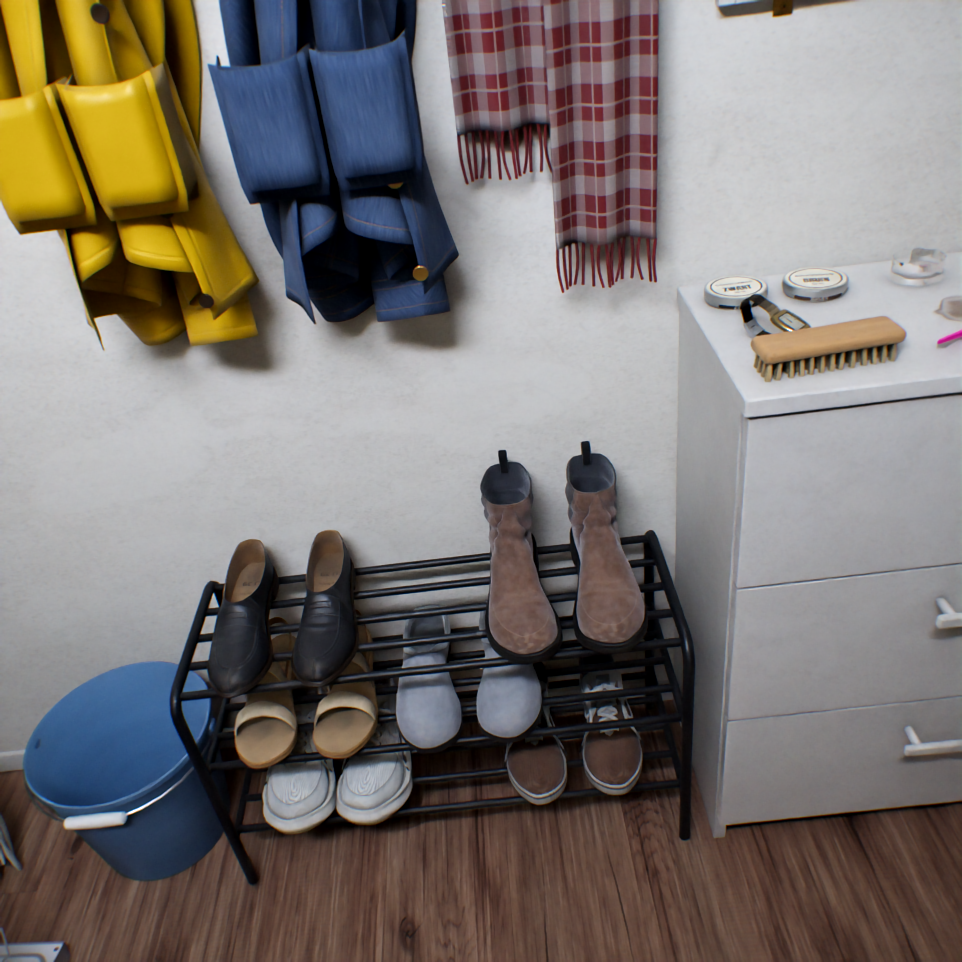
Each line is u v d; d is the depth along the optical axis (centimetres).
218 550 135.9
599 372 120.7
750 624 106.3
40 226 88.5
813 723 117.2
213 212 96.1
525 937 125.7
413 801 146.8
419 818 144.0
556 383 121.5
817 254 112.3
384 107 82.1
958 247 112.5
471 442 126.4
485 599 143.7
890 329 89.0
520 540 118.6
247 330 106.2
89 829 128.3
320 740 123.6
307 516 132.8
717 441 102.9
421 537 135.9
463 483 130.4
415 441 125.9
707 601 118.9
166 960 129.1
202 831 139.3
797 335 90.3
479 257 110.8
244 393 120.5
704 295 107.8
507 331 116.7
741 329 100.9
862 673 112.0
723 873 130.1
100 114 81.3
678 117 102.2
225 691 112.8
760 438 91.1
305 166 84.4
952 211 109.8
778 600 104.3
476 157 102.0
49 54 83.7
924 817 133.7
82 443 124.1
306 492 130.3
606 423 125.4
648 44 92.5
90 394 119.7
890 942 119.3
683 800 128.9
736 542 100.5
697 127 102.9
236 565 130.1
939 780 125.4
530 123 99.8
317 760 123.9
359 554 137.4
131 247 91.7
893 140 104.6
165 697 149.3
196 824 137.2
